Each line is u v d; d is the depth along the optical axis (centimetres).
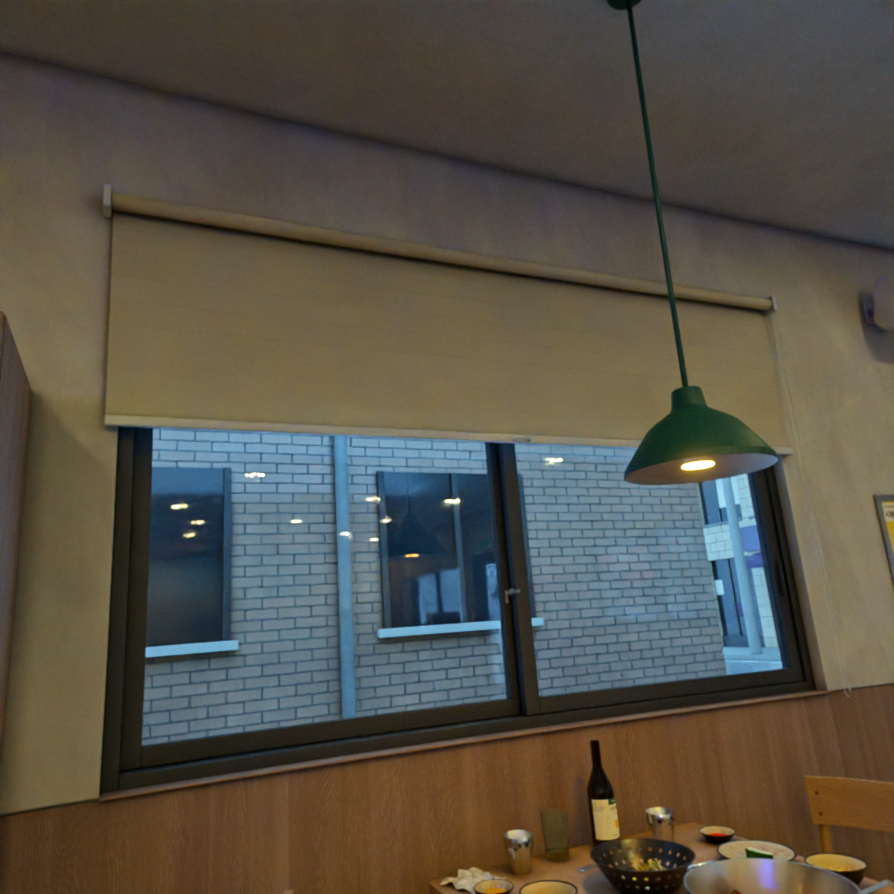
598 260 249.5
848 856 154.4
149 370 177.0
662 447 139.7
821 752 234.9
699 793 212.7
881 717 249.3
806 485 263.3
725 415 142.2
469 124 219.6
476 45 190.3
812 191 270.1
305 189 209.4
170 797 158.3
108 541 165.7
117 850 152.3
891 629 262.1
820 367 282.8
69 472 166.0
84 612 160.3
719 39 195.0
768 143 240.0
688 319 258.2
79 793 152.0
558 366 228.8
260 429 183.6
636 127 226.8
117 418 170.5
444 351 212.9
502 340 222.6
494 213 235.9
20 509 156.8
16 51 183.7
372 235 214.8
